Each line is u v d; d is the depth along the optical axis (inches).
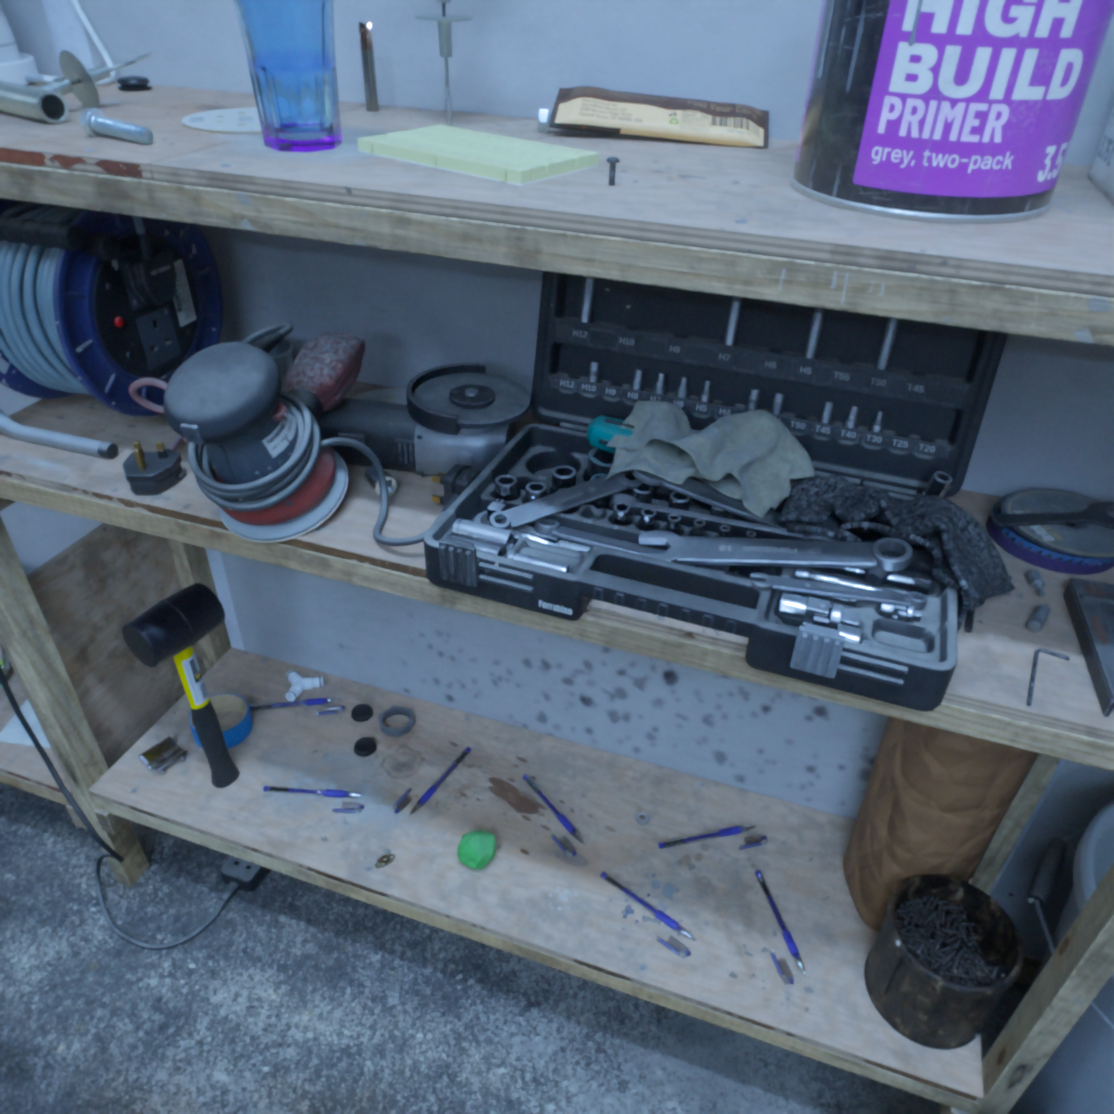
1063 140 20.95
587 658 47.00
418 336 39.30
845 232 20.21
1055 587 29.53
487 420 31.55
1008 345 31.35
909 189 20.98
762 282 20.49
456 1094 43.55
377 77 33.49
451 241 22.50
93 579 45.83
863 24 20.10
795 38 28.34
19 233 30.05
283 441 28.88
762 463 30.09
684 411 32.81
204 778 48.11
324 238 23.68
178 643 40.38
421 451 33.33
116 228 32.74
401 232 22.83
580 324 32.99
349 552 30.21
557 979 48.54
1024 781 39.80
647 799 47.77
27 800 57.50
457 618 48.61
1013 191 20.93
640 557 27.24
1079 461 32.78
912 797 36.92
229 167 24.04
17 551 59.19
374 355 40.66
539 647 47.74
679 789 48.40
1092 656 25.94
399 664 52.48
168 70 36.17
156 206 24.90
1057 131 20.54
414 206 22.32
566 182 23.67
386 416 33.48
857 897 42.26
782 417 31.63
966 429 29.68
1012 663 26.27
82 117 26.65
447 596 29.81
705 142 28.67
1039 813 42.68
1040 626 27.32
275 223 23.92
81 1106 42.64
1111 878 28.52
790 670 25.14
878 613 26.22
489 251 22.31
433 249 22.80
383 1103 43.13
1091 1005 31.94
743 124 28.57
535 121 31.69
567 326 33.19
